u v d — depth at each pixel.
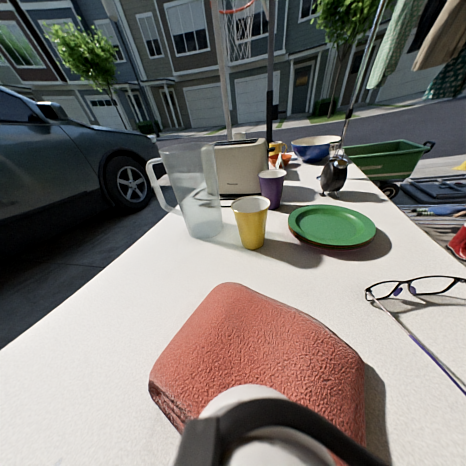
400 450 0.201
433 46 1.110
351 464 0.070
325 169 0.627
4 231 1.433
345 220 0.489
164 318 0.330
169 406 0.211
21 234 1.504
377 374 0.241
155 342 0.298
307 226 0.482
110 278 0.430
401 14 1.044
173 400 0.202
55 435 0.239
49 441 0.236
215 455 0.053
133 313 0.346
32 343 0.331
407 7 0.982
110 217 2.444
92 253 1.808
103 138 2.023
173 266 0.439
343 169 0.582
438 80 1.183
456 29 1.009
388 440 0.205
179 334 0.261
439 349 0.261
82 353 0.303
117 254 1.751
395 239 0.436
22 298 1.442
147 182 2.602
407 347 0.263
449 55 1.024
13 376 0.296
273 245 0.463
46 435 0.241
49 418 0.251
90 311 0.363
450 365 0.249
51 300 1.387
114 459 0.215
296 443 0.065
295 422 0.066
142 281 0.410
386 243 0.428
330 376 0.207
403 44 1.016
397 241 0.430
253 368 0.212
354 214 0.485
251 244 0.443
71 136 1.772
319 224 0.484
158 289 0.386
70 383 0.274
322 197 0.656
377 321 0.290
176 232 0.566
